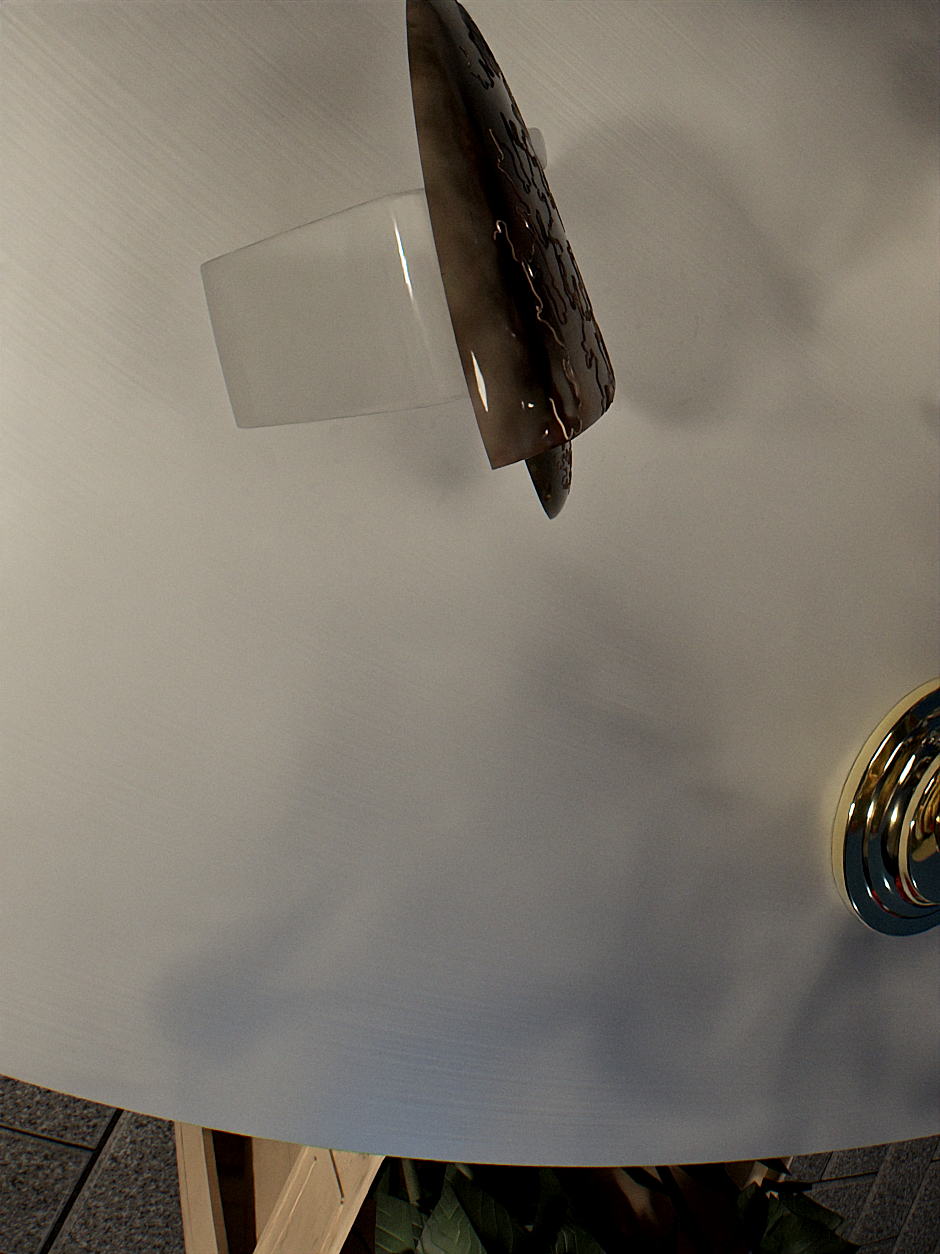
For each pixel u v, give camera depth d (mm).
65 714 68
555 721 107
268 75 104
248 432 92
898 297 176
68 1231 204
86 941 59
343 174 109
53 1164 221
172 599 80
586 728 110
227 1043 63
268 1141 215
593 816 106
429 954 84
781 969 116
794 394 152
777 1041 110
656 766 115
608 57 143
